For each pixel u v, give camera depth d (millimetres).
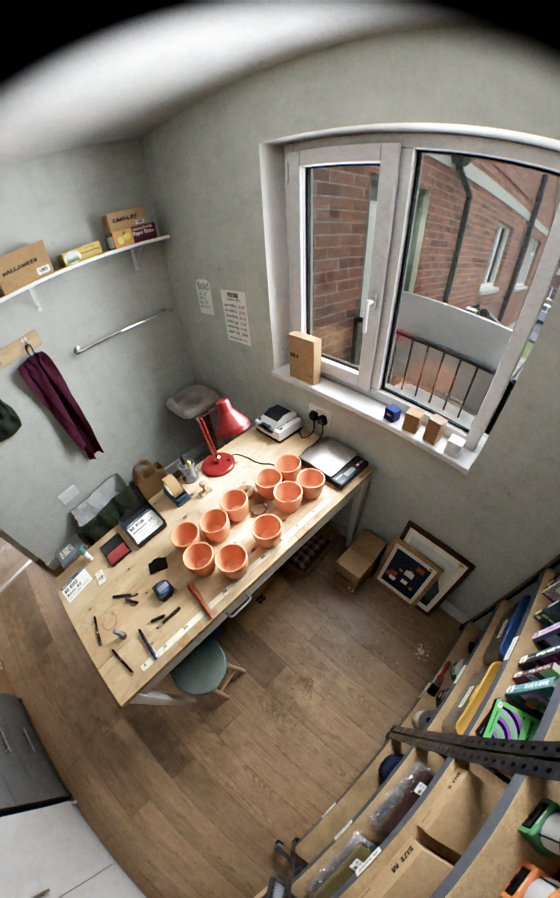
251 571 1127
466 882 304
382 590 1885
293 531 1222
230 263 1061
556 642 778
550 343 574
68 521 1858
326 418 1419
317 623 1775
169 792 1237
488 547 1239
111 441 1812
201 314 1461
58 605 1784
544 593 939
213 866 1033
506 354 749
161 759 1331
